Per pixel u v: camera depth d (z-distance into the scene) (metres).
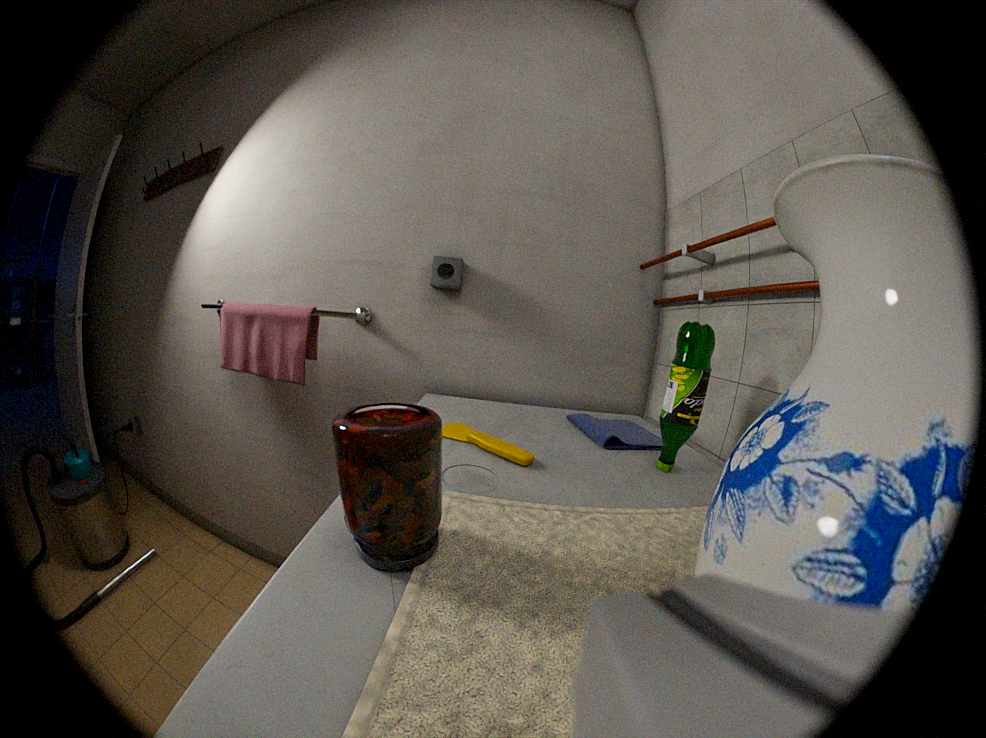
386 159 0.642
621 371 0.713
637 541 0.207
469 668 0.095
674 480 0.334
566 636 0.117
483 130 0.629
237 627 0.078
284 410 0.738
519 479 0.328
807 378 0.074
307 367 0.720
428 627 0.120
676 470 0.367
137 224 0.637
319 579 0.139
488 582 0.163
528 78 0.596
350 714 0.057
